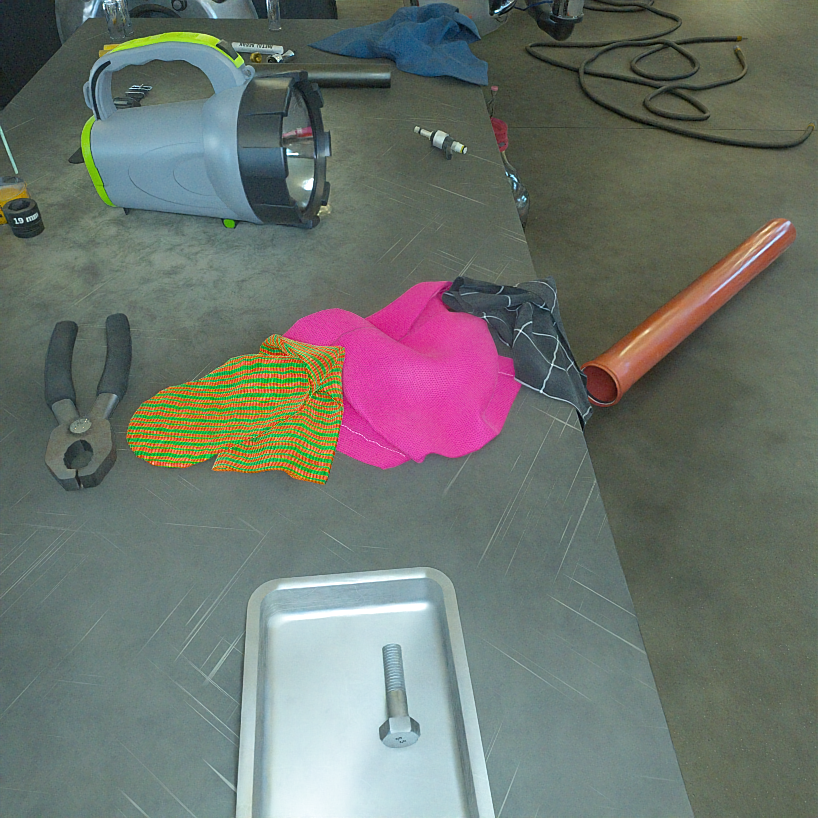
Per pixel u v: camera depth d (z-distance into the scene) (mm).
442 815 356
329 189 787
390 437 536
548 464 535
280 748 377
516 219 793
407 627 429
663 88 3193
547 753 386
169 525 487
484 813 332
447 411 565
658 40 3663
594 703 406
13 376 591
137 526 486
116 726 391
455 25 1182
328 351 571
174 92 1033
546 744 389
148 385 587
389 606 437
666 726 397
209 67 660
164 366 604
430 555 475
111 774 373
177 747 383
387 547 479
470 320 620
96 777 372
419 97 1039
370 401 560
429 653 418
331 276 705
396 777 368
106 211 786
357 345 586
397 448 534
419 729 374
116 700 401
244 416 554
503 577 464
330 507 502
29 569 460
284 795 361
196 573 461
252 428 543
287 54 1113
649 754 386
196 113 688
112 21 1162
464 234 768
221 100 666
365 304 673
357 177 856
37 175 843
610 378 1812
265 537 482
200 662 418
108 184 739
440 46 1151
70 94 1021
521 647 429
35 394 576
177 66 1108
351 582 418
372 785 365
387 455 531
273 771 369
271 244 745
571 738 392
